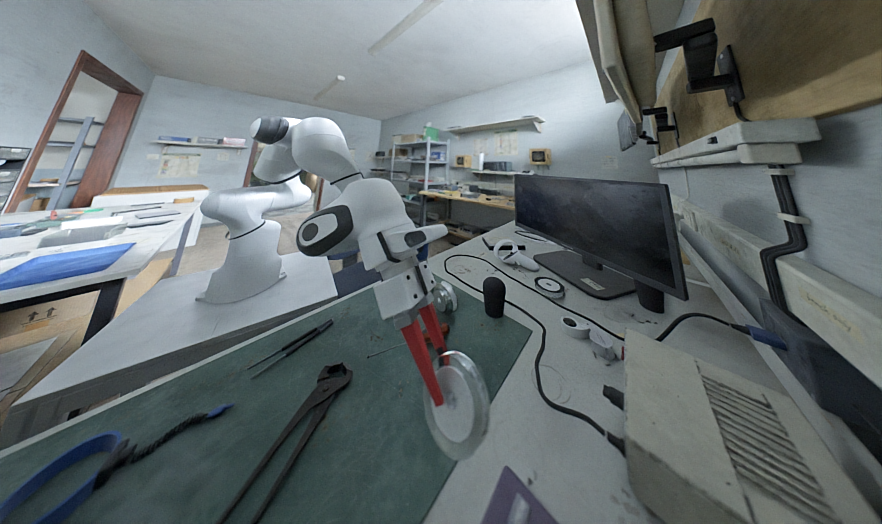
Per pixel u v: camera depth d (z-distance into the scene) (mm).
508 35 1566
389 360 315
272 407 251
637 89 340
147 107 2377
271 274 576
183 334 405
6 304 495
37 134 1241
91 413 243
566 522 175
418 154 3483
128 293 1090
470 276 565
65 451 210
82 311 927
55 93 1287
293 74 2350
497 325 390
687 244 753
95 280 556
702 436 198
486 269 605
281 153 560
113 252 699
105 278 566
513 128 2323
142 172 2307
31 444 214
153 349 372
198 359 387
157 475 195
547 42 1642
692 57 306
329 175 435
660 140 1086
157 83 2447
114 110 2095
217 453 211
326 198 3678
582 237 565
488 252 726
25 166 1218
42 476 188
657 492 179
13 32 1001
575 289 515
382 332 367
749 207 396
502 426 239
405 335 217
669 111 812
